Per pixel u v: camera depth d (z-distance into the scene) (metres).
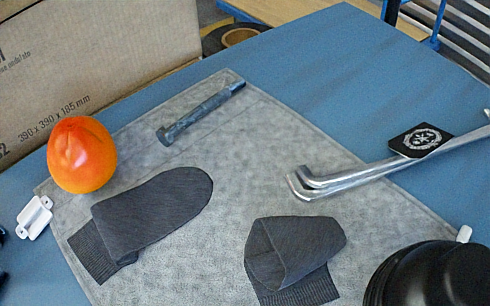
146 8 0.448
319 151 0.391
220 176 0.373
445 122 0.421
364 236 0.322
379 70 0.490
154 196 0.356
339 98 0.451
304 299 0.284
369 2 1.569
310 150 0.392
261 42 0.538
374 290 0.214
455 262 0.166
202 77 0.486
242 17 1.512
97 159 0.316
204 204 0.350
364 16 0.595
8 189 0.371
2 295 0.282
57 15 0.365
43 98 0.420
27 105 0.407
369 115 0.431
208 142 0.403
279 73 0.486
